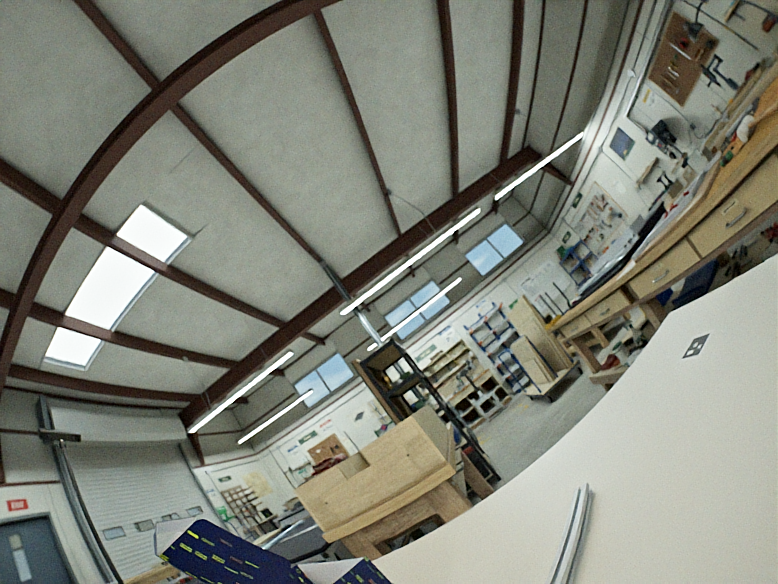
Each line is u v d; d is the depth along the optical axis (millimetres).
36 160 1180
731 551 72
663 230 1071
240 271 4310
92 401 3719
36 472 1715
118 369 3785
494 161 6300
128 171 2066
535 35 3500
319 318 5945
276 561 322
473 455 3028
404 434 903
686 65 1717
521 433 3648
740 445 146
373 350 7988
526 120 5649
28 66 647
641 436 378
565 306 7356
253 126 2703
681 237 907
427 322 7937
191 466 5095
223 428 7253
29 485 1484
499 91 4381
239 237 3797
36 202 1315
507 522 480
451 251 8336
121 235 2574
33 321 1983
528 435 3350
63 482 2076
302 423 7763
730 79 1227
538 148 6040
